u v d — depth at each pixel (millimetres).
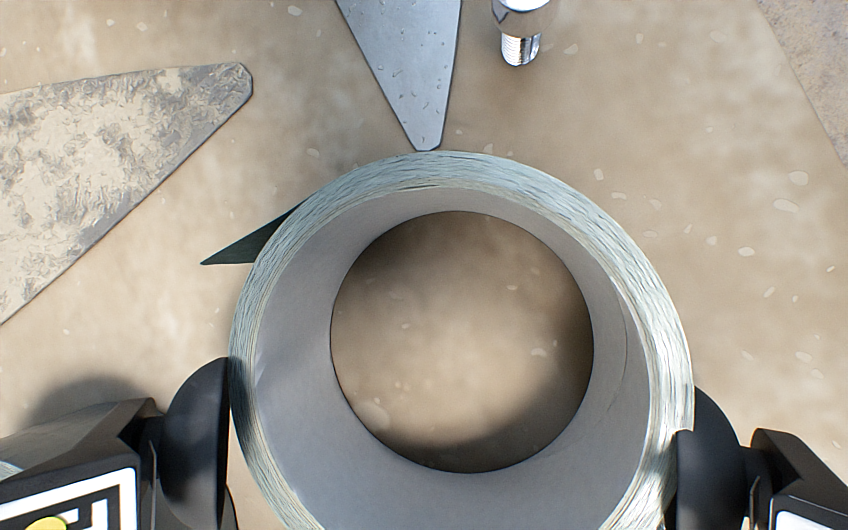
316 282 117
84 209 161
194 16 150
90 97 159
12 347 173
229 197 148
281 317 104
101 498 61
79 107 160
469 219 129
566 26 122
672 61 116
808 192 109
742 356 114
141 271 158
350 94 137
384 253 136
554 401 125
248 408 96
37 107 165
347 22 135
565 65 122
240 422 97
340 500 103
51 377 169
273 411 101
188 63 151
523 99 125
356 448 125
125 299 160
